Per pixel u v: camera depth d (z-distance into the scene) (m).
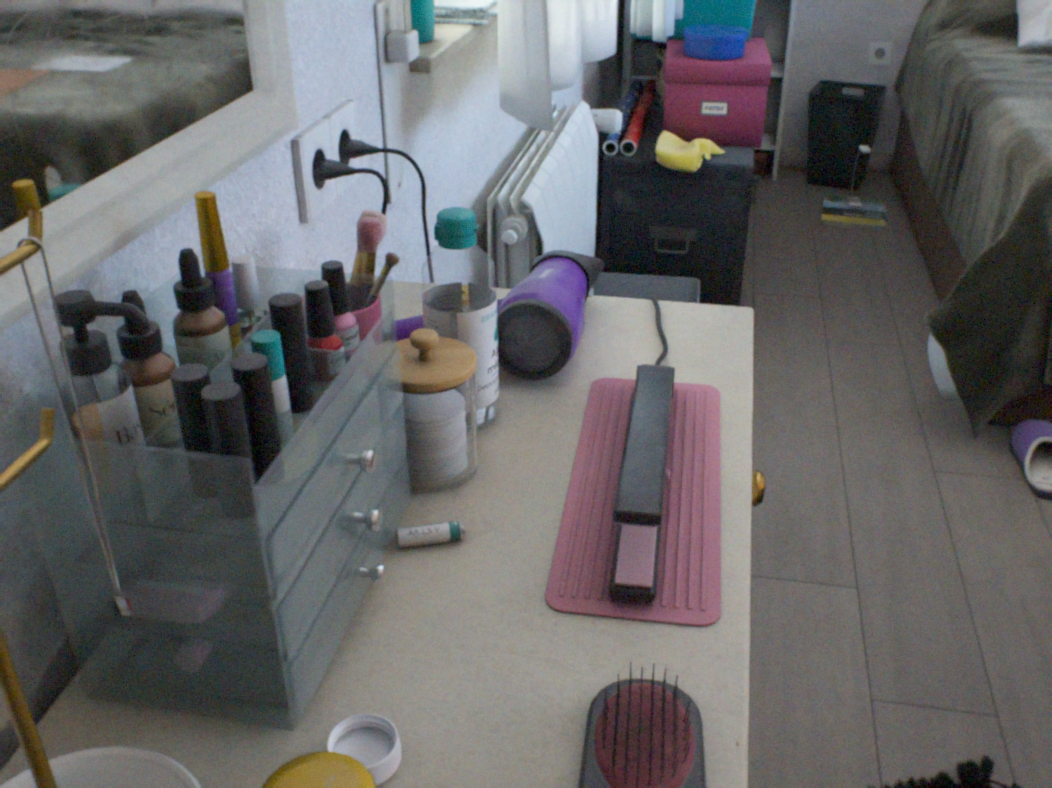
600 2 1.547
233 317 0.678
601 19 1.677
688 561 0.733
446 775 0.573
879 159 3.971
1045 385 2.243
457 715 0.611
